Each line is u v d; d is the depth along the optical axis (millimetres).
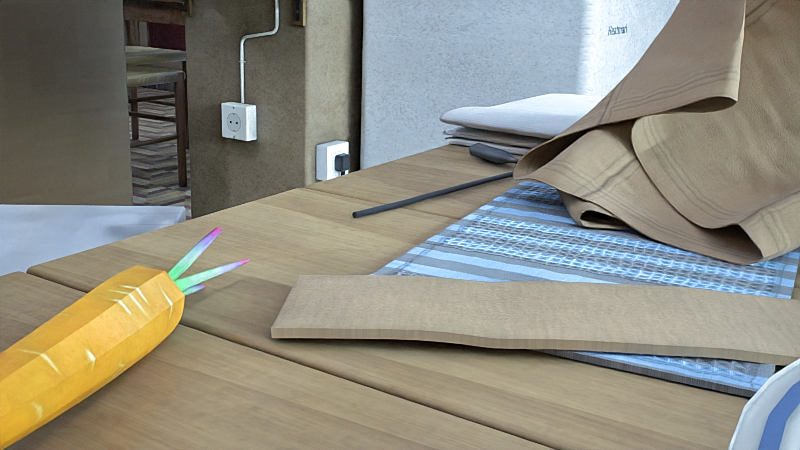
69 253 607
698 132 516
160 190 3502
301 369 317
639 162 513
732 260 435
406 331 330
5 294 377
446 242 453
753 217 435
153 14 3492
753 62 512
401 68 2100
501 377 315
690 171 506
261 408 289
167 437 270
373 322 337
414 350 335
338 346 336
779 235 429
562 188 500
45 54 1847
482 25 1962
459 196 558
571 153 516
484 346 330
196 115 2291
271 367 318
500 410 292
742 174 496
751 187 488
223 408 288
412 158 661
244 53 2157
